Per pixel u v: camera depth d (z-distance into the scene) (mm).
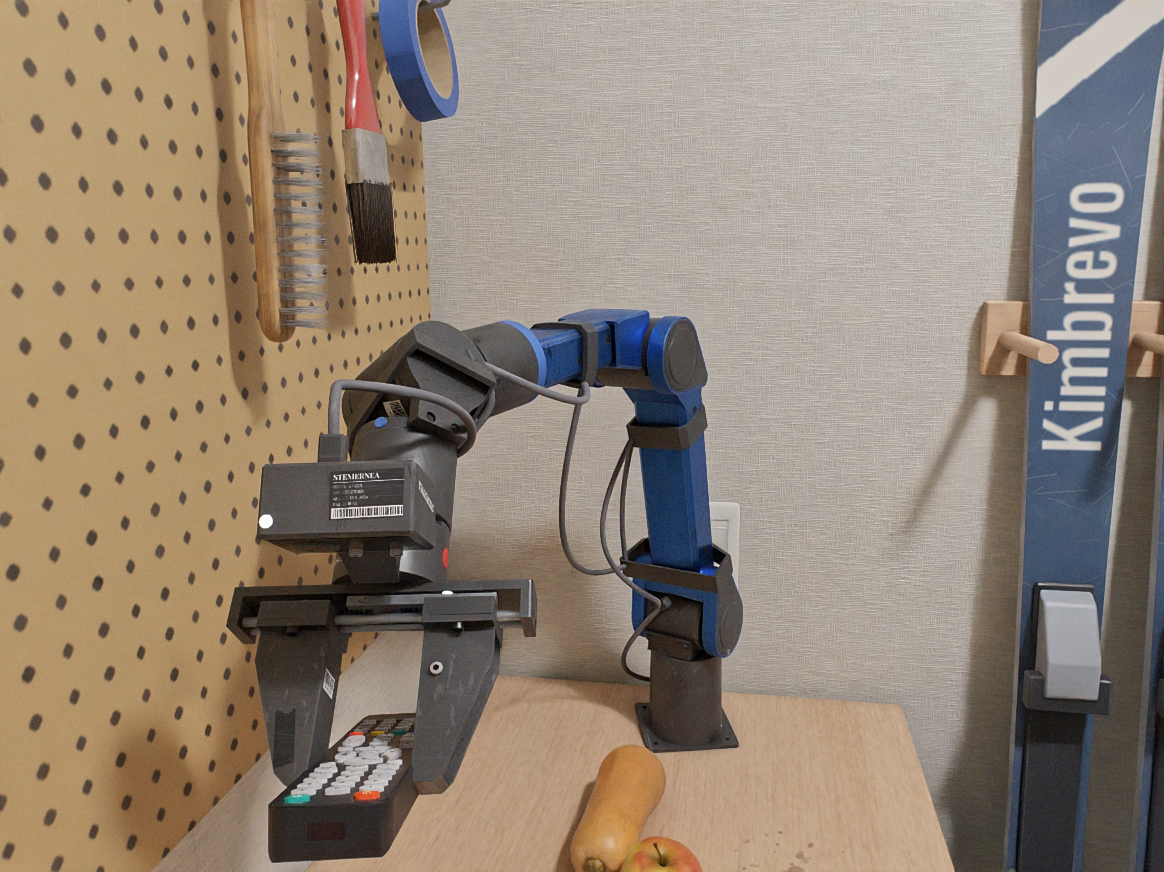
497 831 742
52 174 422
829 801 777
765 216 876
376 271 787
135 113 477
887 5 819
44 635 424
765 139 861
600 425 949
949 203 844
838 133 849
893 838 727
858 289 874
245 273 584
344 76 717
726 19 846
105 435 461
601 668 1006
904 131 838
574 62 879
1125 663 901
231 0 561
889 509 912
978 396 874
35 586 418
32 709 418
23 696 412
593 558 981
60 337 429
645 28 860
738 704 943
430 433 482
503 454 975
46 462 422
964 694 937
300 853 334
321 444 400
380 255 667
